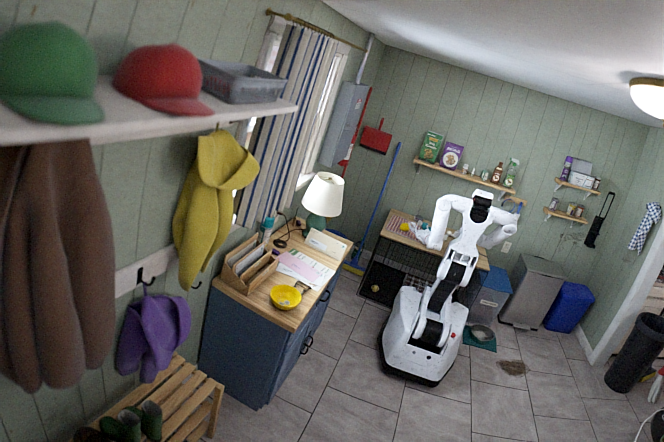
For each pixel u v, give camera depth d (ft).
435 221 6.062
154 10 2.160
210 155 2.745
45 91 1.016
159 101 1.709
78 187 1.496
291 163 4.255
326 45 4.323
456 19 3.170
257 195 3.586
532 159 8.754
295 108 3.273
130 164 2.218
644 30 1.556
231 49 3.217
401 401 4.239
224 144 3.067
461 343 6.246
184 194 2.897
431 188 9.339
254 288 3.835
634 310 5.359
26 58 0.951
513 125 9.021
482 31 3.312
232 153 3.126
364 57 7.586
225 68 2.962
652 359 4.102
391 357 4.980
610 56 2.390
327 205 5.592
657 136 7.397
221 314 3.643
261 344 3.451
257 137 3.788
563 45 2.648
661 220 5.891
